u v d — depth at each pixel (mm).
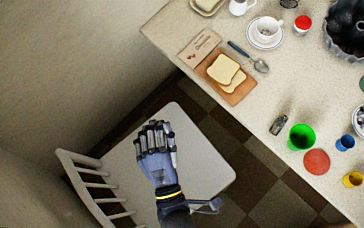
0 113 1240
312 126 1392
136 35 1573
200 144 1681
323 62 1473
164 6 1576
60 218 1279
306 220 1996
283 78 1456
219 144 2140
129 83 1859
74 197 1873
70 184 2021
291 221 1996
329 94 1430
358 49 1475
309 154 1353
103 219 1183
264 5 1563
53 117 1523
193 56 1485
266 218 2005
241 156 2115
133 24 1492
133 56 1687
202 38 1509
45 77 1291
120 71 1693
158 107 2221
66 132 1707
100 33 1359
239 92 1430
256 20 1522
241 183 2067
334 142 1370
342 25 1514
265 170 2086
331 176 1332
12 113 1291
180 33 1532
